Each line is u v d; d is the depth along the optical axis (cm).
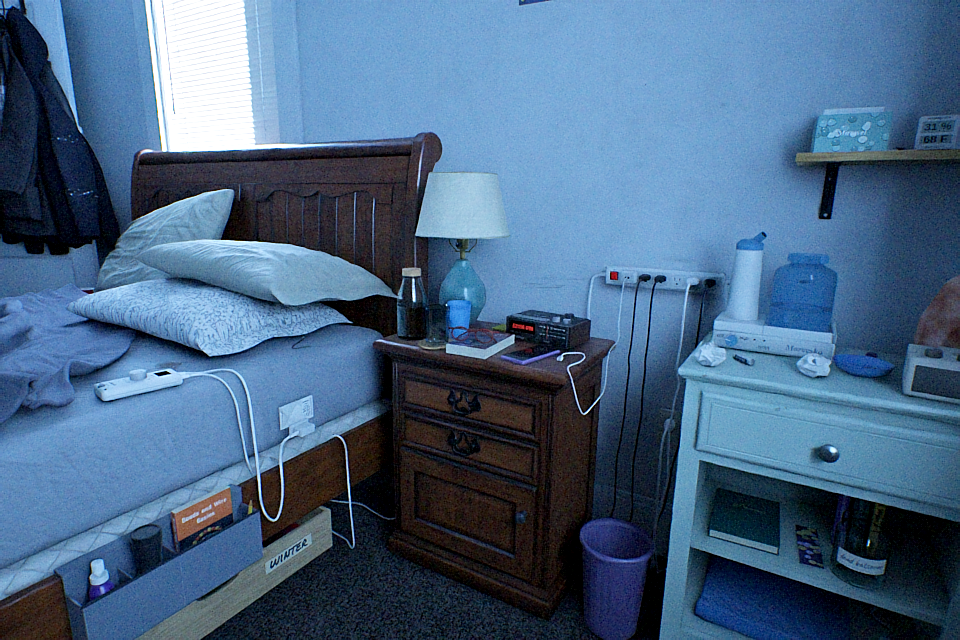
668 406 154.9
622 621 129.3
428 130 179.3
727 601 125.7
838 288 128.4
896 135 117.7
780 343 114.2
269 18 209.9
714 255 141.1
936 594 101.7
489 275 177.5
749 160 133.0
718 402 104.5
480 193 143.9
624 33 142.4
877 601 100.5
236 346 142.4
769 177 131.5
